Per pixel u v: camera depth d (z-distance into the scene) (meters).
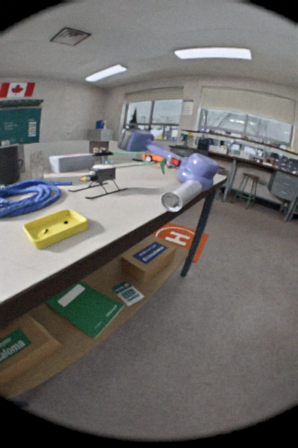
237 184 2.946
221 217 2.007
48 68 1.506
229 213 2.172
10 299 0.070
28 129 2.497
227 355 0.462
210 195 0.717
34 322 0.301
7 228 0.145
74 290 0.563
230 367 0.387
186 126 3.006
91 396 0.206
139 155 3.812
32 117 2.403
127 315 0.504
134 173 0.493
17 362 0.137
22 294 0.080
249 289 0.902
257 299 0.810
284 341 0.452
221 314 0.725
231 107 2.386
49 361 0.235
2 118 1.780
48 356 0.253
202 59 1.533
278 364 0.313
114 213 0.219
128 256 0.703
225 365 0.404
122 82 3.011
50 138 3.129
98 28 0.627
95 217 0.202
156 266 0.699
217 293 0.882
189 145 3.164
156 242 0.829
